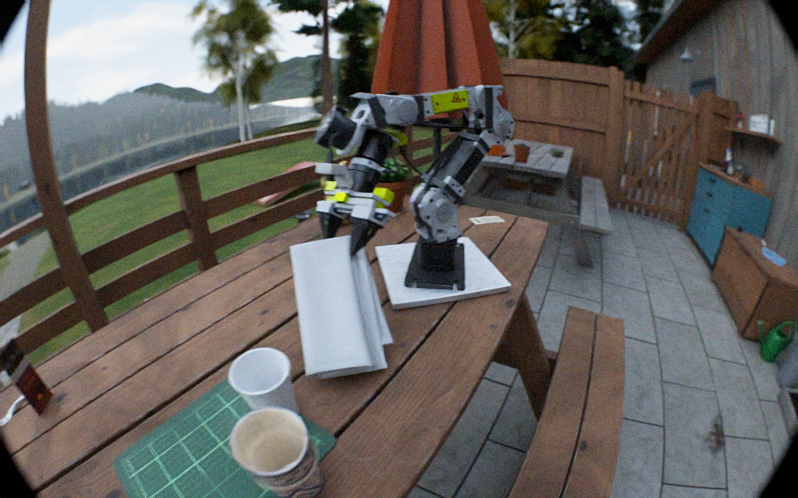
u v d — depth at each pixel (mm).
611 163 3011
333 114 474
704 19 1952
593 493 410
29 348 481
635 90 2516
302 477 218
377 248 809
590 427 575
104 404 303
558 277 2029
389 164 1036
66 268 596
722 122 1915
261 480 202
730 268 1403
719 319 1291
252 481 264
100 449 232
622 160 2945
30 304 504
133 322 516
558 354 843
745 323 1039
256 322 558
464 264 700
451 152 650
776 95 909
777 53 700
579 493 422
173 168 974
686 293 1639
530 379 899
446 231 651
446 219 634
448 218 635
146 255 2501
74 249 620
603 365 756
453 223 650
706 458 568
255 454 245
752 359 876
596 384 698
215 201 1228
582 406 641
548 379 858
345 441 338
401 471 298
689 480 529
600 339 861
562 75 2946
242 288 669
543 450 550
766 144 1151
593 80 2752
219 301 617
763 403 593
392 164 1037
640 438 812
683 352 1158
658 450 724
